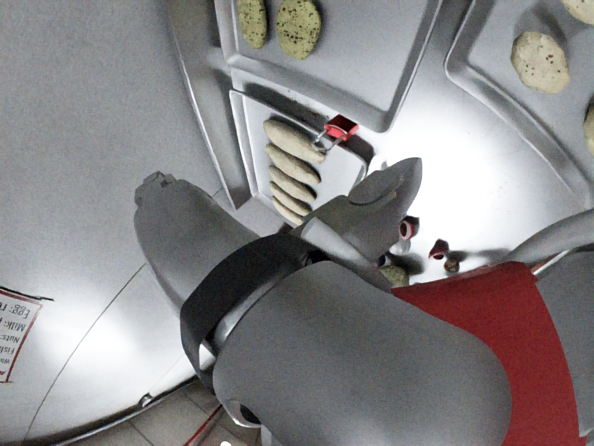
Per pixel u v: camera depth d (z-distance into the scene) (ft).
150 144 1.277
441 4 0.382
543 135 0.460
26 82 0.375
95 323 1.570
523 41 0.290
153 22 0.739
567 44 0.209
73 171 0.873
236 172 2.214
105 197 1.176
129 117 1.023
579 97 0.279
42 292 0.908
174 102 1.229
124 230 1.476
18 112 0.412
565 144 0.413
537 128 0.466
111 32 0.600
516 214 0.753
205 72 1.179
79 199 0.994
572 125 0.354
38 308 0.880
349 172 1.386
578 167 0.406
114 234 1.400
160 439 3.696
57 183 0.804
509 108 0.495
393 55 0.681
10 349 0.581
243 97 1.478
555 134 0.428
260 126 1.634
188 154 1.639
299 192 1.837
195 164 1.776
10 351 0.577
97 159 0.986
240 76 1.322
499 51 0.410
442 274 1.467
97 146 0.942
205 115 1.430
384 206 0.282
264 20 0.823
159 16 0.737
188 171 1.755
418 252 1.494
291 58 0.981
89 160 0.939
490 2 0.301
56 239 0.930
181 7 0.736
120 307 1.858
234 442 5.926
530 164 0.577
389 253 1.772
